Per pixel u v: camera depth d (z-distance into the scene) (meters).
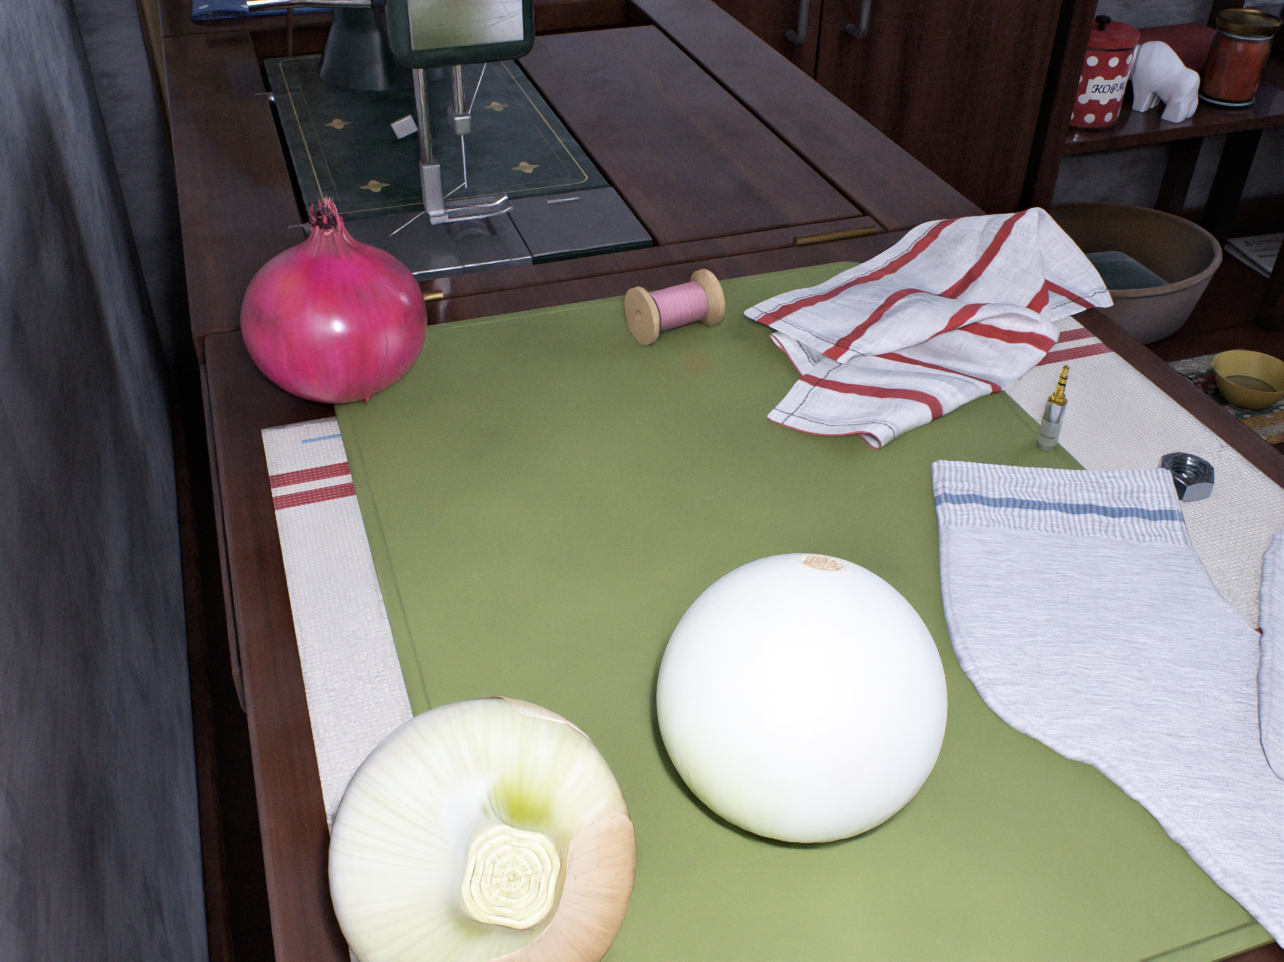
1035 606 0.444
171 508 1.546
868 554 0.475
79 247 1.181
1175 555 0.468
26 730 0.633
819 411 0.550
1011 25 1.597
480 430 0.538
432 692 0.416
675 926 0.346
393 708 0.412
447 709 0.319
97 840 0.748
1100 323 0.623
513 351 0.591
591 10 1.061
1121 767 0.387
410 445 0.529
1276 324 2.115
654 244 0.698
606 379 0.572
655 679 0.422
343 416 0.546
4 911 0.536
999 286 0.630
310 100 0.852
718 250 0.682
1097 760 0.391
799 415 0.548
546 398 0.559
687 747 0.339
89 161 1.402
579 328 0.609
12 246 0.850
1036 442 0.536
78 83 1.446
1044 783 0.388
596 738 0.401
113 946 0.735
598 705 0.412
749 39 0.973
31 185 0.977
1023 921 0.349
